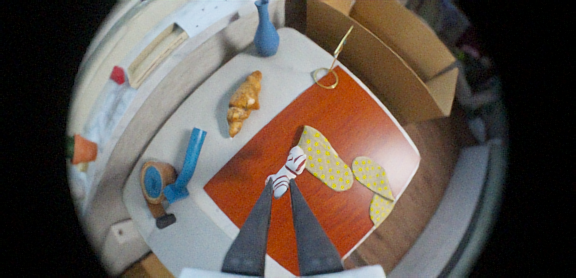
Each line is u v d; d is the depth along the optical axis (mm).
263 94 325
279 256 273
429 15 650
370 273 56
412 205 989
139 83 194
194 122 313
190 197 288
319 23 342
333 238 281
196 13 228
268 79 331
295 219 120
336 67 337
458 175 930
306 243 89
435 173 1033
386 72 311
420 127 1092
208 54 336
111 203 310
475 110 890
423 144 1069
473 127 1080
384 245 937
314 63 340
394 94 347
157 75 213
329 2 354
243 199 290
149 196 234
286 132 311
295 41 350
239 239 89
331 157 299
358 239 281
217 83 327
